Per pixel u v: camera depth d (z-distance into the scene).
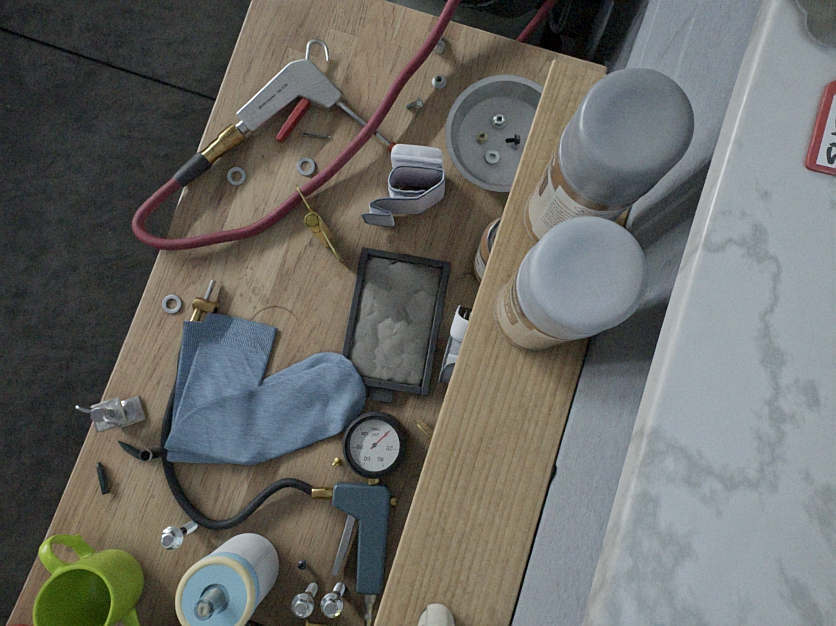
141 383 0.801
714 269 0.277
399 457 0.757
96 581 0.765
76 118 1.830
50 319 1.763
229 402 0.784
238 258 0.818
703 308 0.276
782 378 0.272
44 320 1.763
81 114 1.831
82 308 1.766
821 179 0.281
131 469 0.788
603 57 1.220
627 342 0.426
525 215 0.537
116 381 0.801
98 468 0.781
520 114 0.822
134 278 1.774
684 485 0.267
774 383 0.271
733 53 0.406
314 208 0.824
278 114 0.825
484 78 0.800
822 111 0.282
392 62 0.846
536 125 0.552
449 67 0.844
